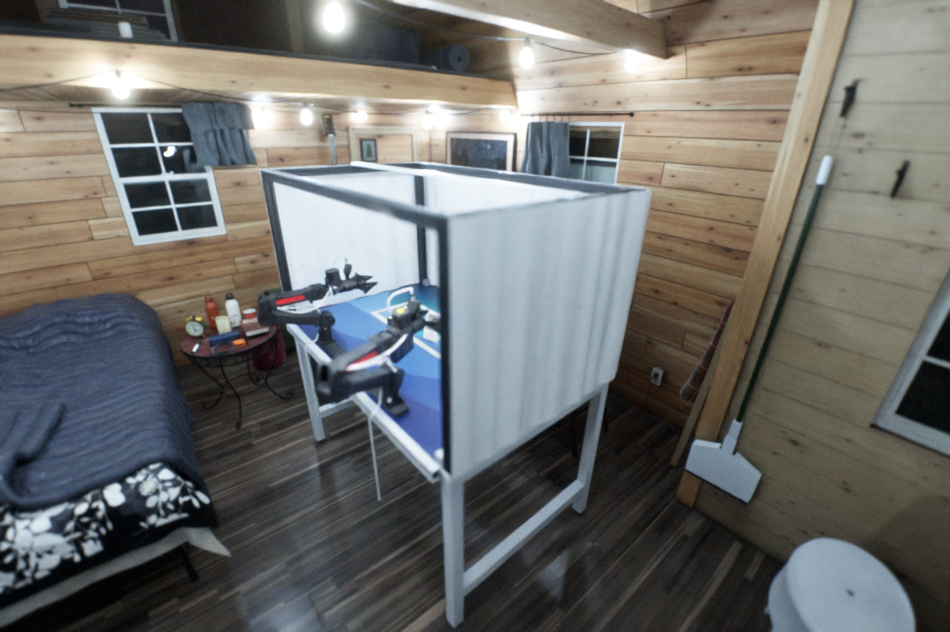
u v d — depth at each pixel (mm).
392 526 1995
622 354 2921
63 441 1564
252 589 1692
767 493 1803
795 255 1466
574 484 1977
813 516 1673
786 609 1254
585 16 1623
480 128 3462
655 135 2345
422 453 1286
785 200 1470
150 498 1415
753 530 1896
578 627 1587
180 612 1593
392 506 2103
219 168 3015
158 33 2182
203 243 3110
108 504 1349
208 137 2791
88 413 1726
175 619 1568
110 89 1806
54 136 2395
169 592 1663
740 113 1990
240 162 2951
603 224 1270
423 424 1409
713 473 1915
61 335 2252
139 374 1986
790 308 1561
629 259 1461
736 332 1724
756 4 1658
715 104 2052
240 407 2667
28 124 2305
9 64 1432
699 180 2223
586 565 1826
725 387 1819
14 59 1436
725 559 1852
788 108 1832
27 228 2449
